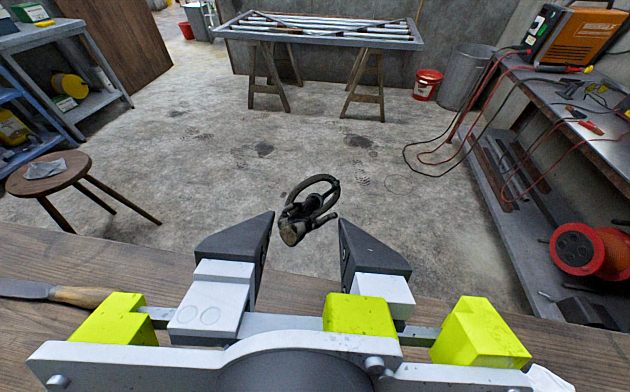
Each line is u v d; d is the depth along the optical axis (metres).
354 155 1.963
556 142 1.544
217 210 1.549
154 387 0.073
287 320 0.085
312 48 2.706
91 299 0.310
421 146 2.059
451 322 0.089
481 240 1.413
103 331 0.080
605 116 0.982
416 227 1.472
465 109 1.845
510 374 0.078
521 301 1.174
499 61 1.448
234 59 2.963
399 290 0.094
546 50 1.333
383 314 0.077
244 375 0.061
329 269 1.278
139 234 1.417
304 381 0.058
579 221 1.302
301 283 0.355
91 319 0.083
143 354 0.069
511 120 2.004
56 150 1.968
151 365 0.067
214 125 2.258
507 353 0.076
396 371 0.074
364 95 2.125
